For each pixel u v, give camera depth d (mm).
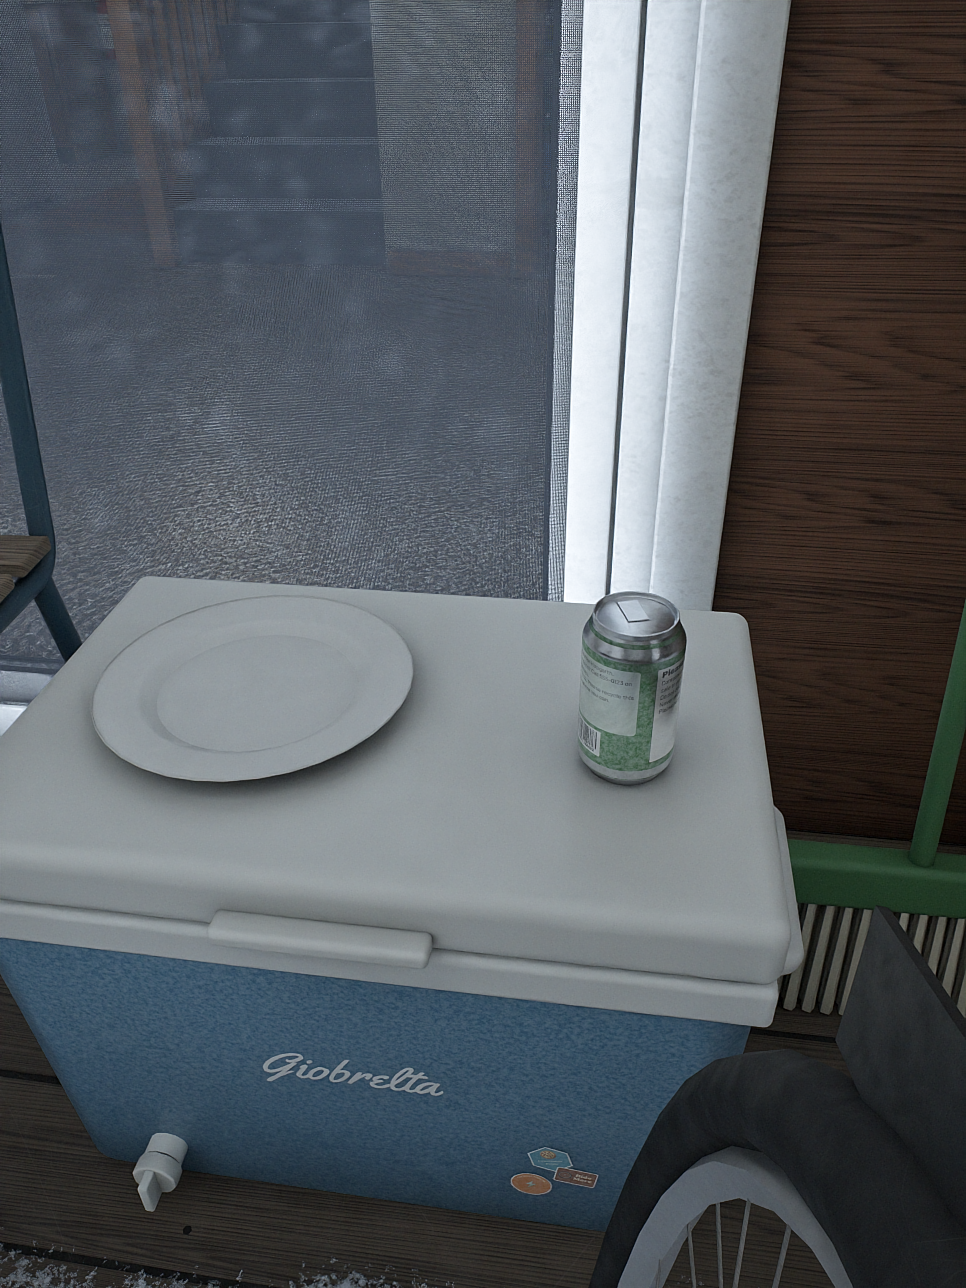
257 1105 755
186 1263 779
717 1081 381
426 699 749
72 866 618
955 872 880
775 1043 935
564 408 960
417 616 849
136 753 671
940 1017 248
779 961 571
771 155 792
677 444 914
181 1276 773
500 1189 776
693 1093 408
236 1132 786
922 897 889
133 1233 798
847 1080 300
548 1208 782
